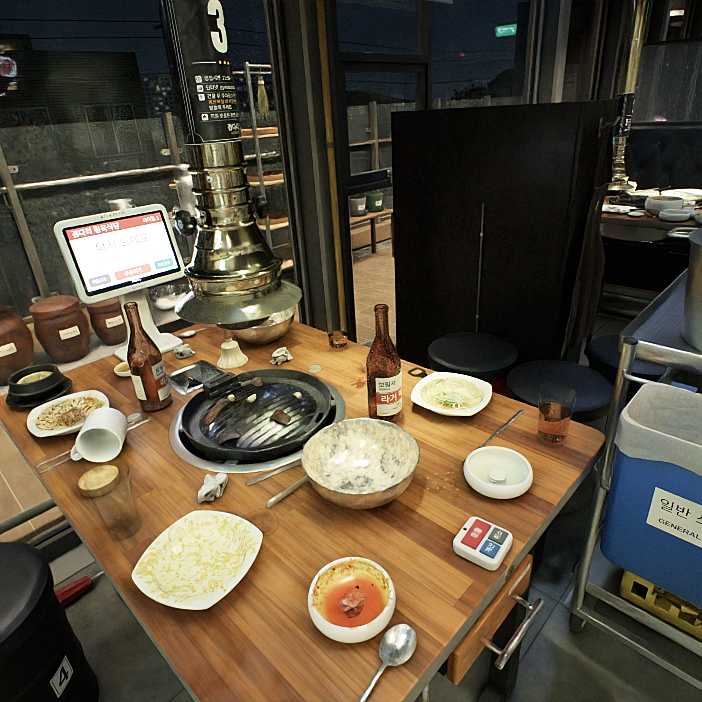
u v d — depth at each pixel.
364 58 2.081
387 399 0.994
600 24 3.675
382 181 2.358
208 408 1.095
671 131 3.386
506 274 1.945
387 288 3.966
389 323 3.323
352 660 0.591
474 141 1.845
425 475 0.879
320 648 0.606
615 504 0.861
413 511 0.803
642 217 2.571
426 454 0.932
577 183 1.657
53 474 0.943
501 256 1.933
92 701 1.215
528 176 1.750
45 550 1.639
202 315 0.878
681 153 3.383
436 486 0.852
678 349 0.954
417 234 2.182
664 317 1.092
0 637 0.946
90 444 0.989
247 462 1.191
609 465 1.045
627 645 1.169
